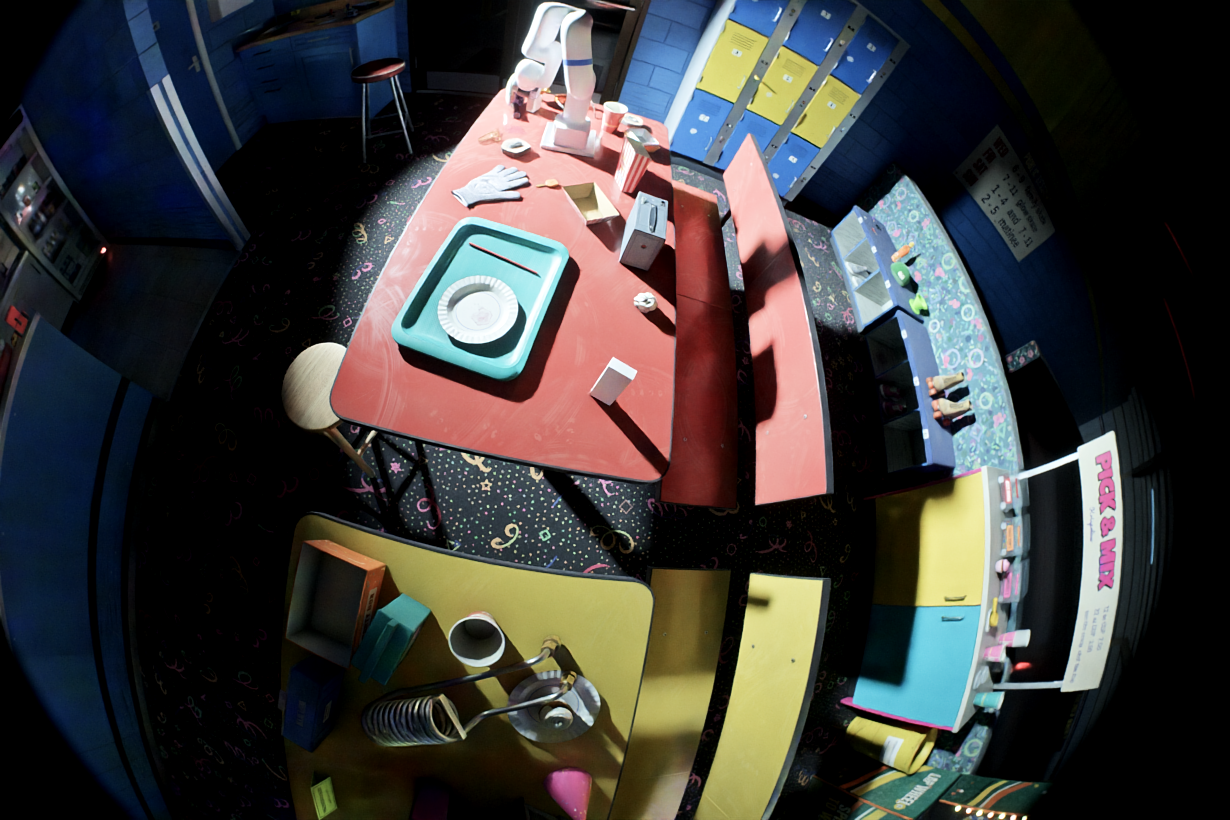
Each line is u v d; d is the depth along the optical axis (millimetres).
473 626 552
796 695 496
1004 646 464
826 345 2032
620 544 1364
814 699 1158
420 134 2083
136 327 1133
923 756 527
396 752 402
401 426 672
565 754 470
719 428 1135
